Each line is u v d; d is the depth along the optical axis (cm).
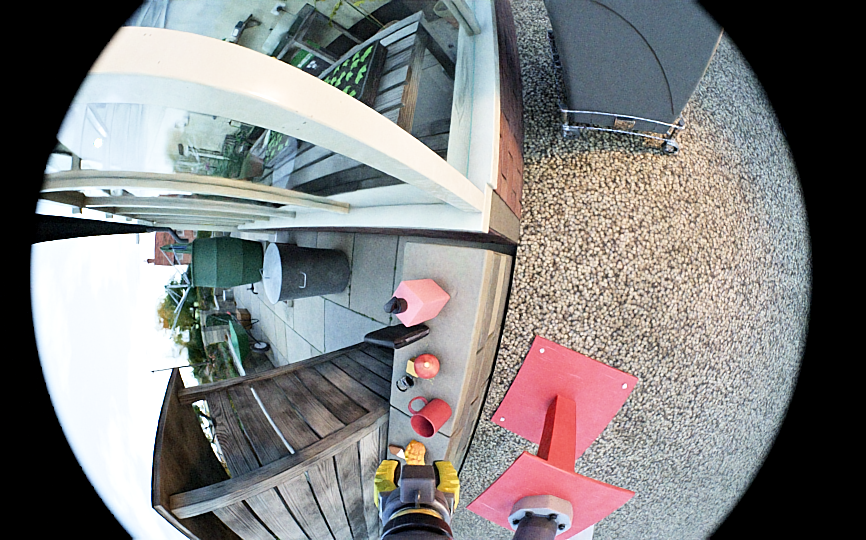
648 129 41.5
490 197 51.4
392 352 136.6
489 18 39.9
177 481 17.2
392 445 71.7
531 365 84.5
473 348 55.3
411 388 65.4
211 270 145.1
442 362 58.7
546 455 46.2
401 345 49.0
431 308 51.9
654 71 19.0
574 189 73.2
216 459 56.6
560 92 69.0
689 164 39.4
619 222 63.6
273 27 94.4
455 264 55.8
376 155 22.6
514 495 34.9
